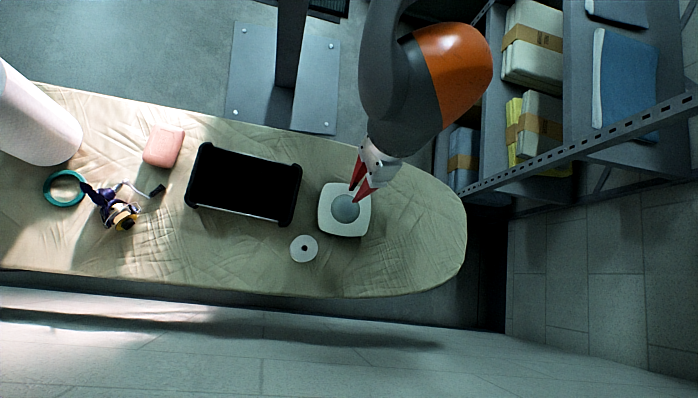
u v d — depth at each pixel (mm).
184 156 796
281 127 1765
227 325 980
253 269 788
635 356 1102
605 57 1003
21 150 644
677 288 1019
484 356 962
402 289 855
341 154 878
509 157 1360
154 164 762
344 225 813
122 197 754
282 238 813
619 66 1012
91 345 600
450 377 670
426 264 879
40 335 628
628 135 802
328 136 1824
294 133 861
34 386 395
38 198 720
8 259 692
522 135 1305
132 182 764
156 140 763
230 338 800
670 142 1022
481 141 1384
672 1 1124
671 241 1053
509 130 1364
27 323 713
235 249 787
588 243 1326
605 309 1221
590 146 880
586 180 1377
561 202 1392
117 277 730
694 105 667
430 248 888
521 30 1374
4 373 424
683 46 1105
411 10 1974
